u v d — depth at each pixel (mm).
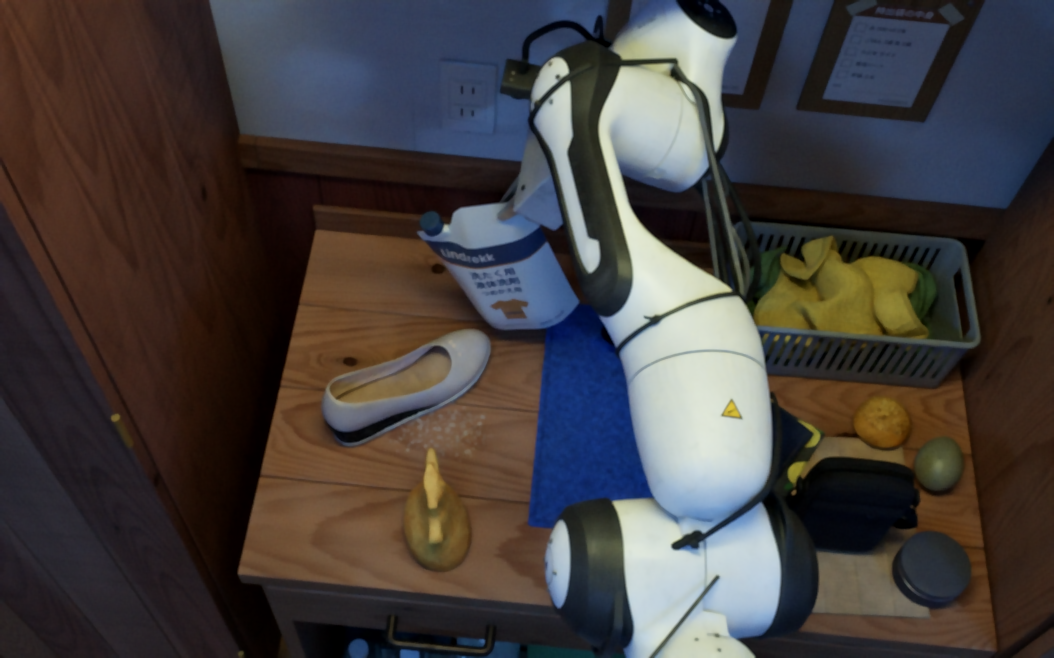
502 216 1313
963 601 1406
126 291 1159
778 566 890
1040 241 1380
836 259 1509
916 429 1530
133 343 1195
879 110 1381
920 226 1537
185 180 1315
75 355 1069
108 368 1132
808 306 1490
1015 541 1367
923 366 1509
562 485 1460
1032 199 1414
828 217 1538
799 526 911
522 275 1401
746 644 1433
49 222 961
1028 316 1392
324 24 1353
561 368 1551
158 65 1187
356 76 1420
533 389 1537
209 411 1513
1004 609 1379
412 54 1381
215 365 1520
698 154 1022
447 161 1518
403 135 1504
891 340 1450
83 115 1009
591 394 1532
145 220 1194
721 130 1030
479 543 1419
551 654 1945
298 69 1419
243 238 1599
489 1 1301
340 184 1588
